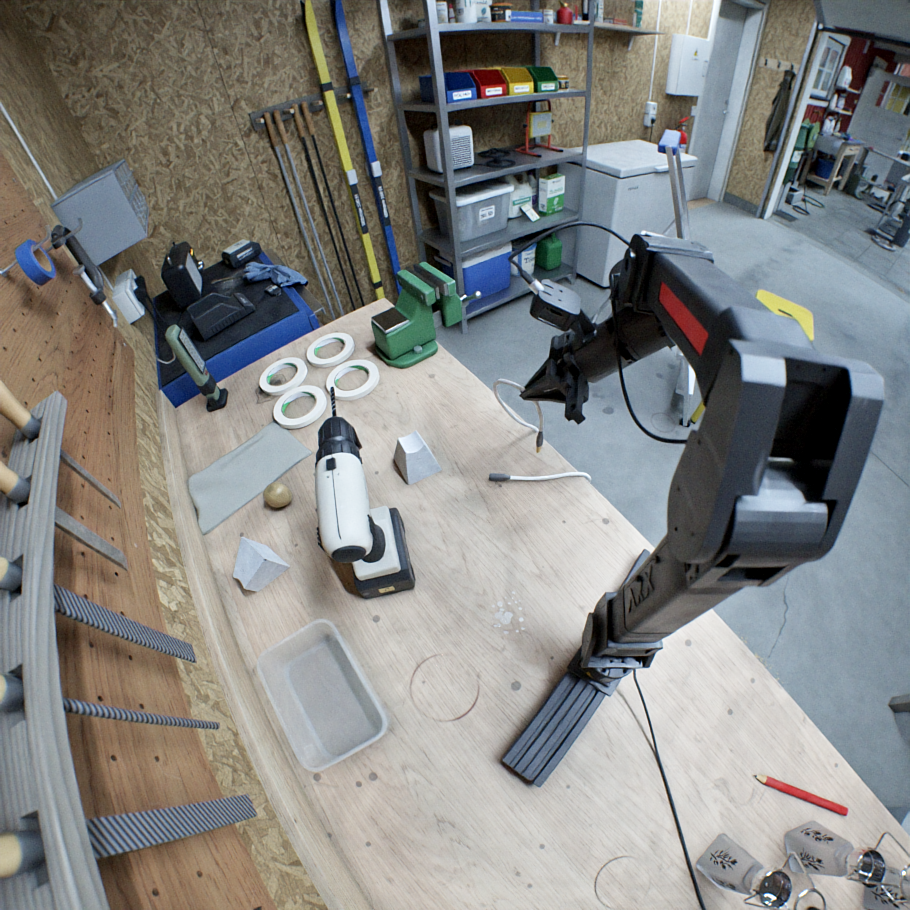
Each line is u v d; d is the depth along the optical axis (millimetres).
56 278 459
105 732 211
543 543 619
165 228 1387
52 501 230
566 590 572
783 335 163
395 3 1166
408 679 521
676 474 212
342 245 1960
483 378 2116
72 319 480
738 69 2403
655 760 417
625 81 1983
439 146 1583
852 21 1441
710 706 443
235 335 967
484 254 2109
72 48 718
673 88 2108
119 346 656
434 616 571
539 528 634
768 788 360
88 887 92
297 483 732
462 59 1501
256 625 581
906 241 3009
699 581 199
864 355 2006
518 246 2332
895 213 3867
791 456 173
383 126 1601
